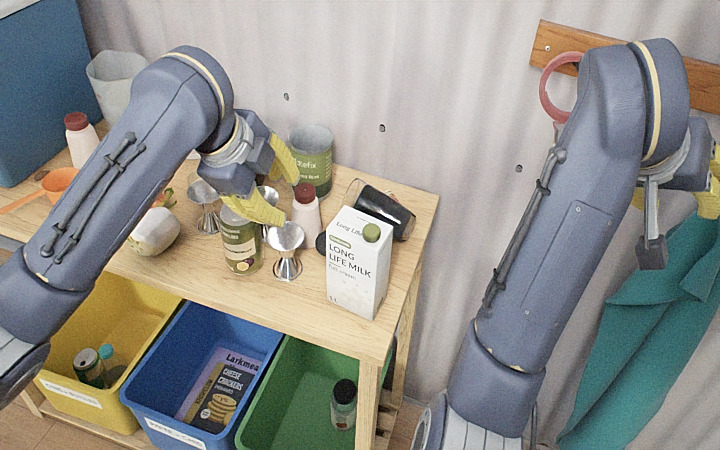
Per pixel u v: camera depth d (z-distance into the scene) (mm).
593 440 1277
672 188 505
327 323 852
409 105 1030
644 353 1072
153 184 559
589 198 412
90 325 1515
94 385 1444
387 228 799
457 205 1133
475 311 1335
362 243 770
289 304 868
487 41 905
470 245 1207
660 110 381
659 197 993
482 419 474
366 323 863
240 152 625
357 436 1014
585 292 1201
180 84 516
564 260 429
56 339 1399
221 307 858
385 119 1075
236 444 1201
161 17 1060
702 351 1207
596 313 1206
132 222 569
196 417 1450
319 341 838
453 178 1104
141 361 1311
